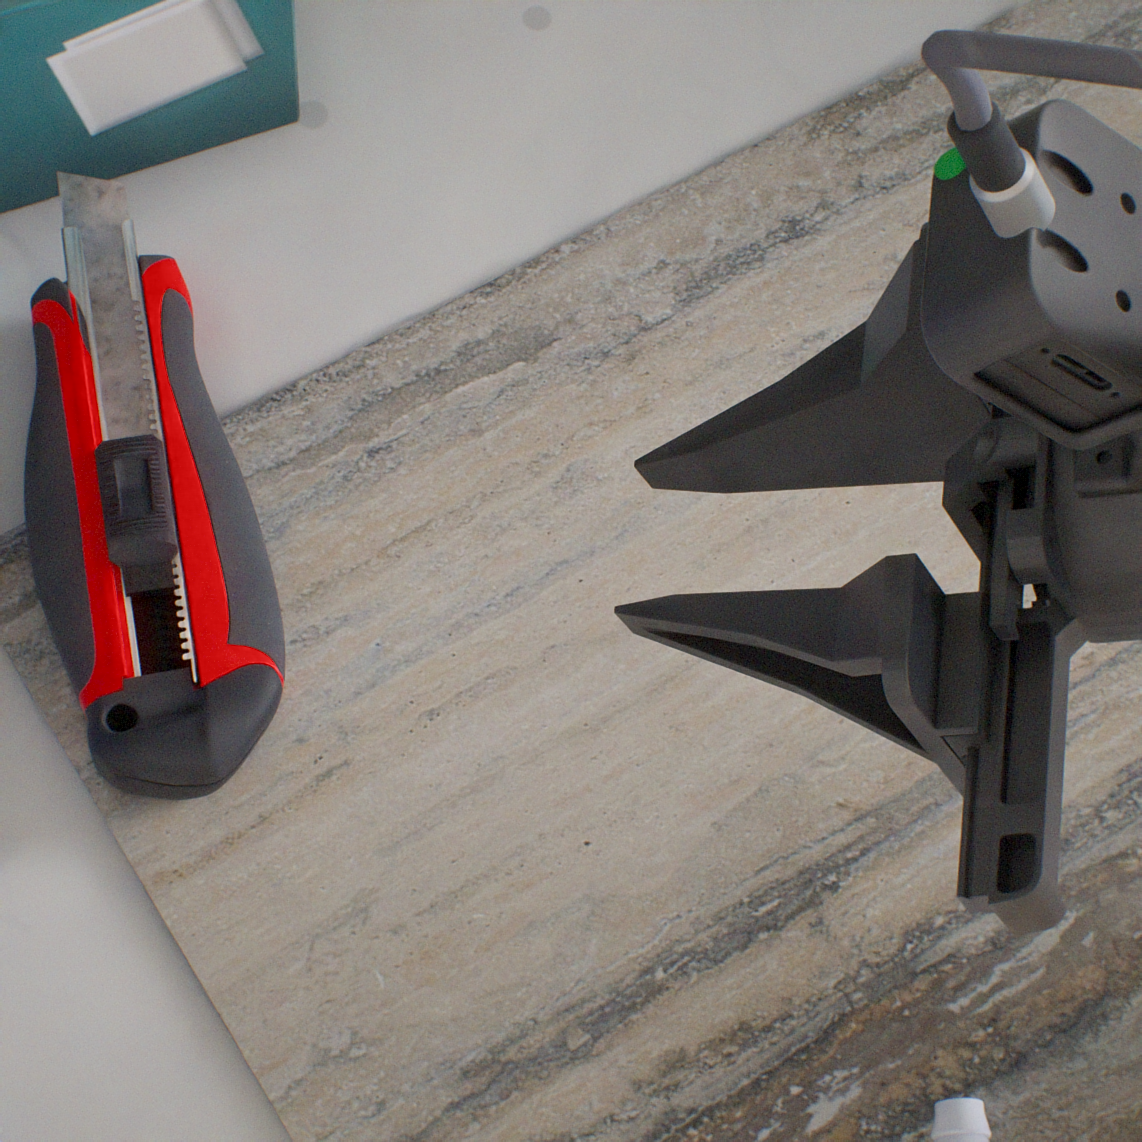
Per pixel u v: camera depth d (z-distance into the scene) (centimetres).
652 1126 71.2
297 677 75.3
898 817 74.8
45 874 73.1
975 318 47.3
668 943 73.1
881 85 83.7
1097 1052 72.6
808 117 83.1
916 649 53.2
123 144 79.7
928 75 83.9
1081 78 42.6
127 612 73.5
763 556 77.5
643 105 83.3
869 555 77.7
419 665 75.7
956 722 53.6
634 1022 72.2
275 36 77.8
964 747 54.3
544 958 72.7
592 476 78.1
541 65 83.6
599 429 78.7
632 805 74.5
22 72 74.7
